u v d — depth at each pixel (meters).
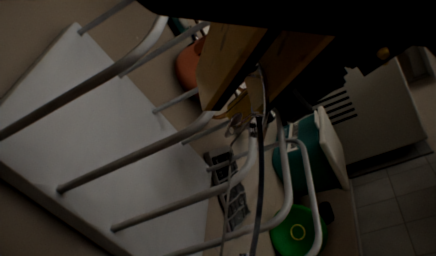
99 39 0.401
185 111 0.515
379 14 0.081
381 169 0.970
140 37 0.483
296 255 0.582
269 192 0.692
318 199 0.958
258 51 0.104
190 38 0.639
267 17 0.075
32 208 0.255
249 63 0.110
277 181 0.761
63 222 0.272
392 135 0.942
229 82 0.119
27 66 0.299
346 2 0.076
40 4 0.340
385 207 0.811
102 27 0.415
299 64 0.115
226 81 0.118
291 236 0.608
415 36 0.092
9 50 0.289
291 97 0.321
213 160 0.504
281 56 0.126
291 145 0.779
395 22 0.085
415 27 0.088
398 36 0.090
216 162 0.507
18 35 0.303
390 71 0.887
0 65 0.276
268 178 0.718
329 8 0.077
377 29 0.086
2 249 0.227
